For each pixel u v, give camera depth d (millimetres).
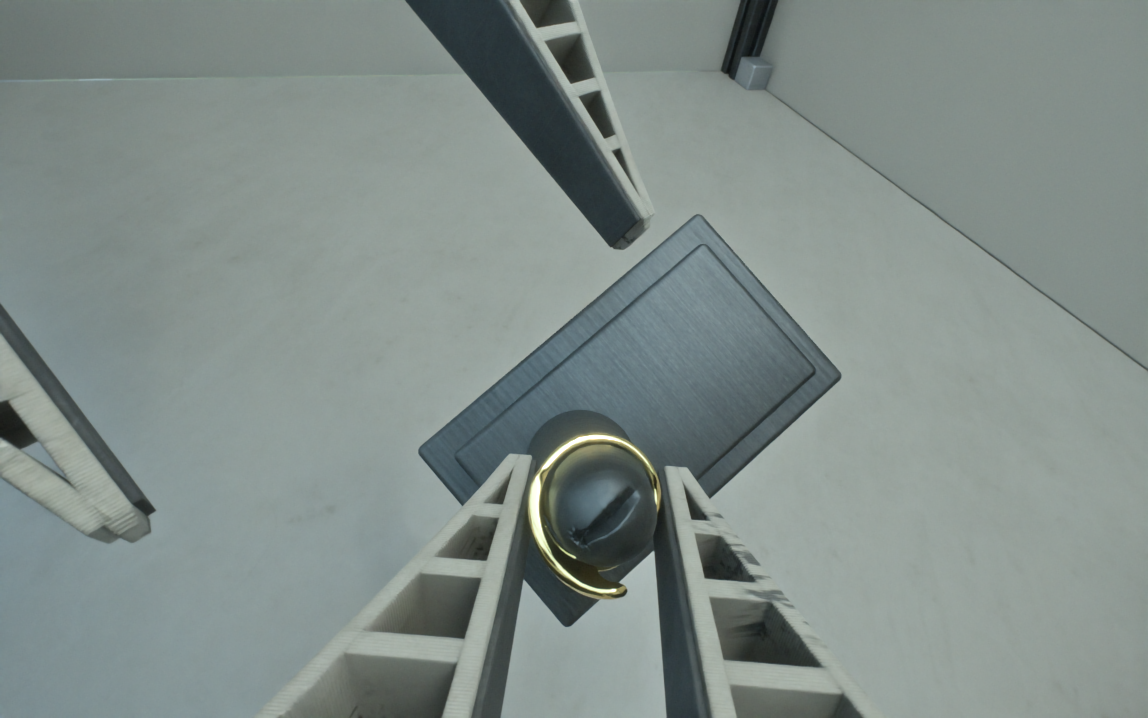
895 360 471
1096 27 493
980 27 578
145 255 443
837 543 345
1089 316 539
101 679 251
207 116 604
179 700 249
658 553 89
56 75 614
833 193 666
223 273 440
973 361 483
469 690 55
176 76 654
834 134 774
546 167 118
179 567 287
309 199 523
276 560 296
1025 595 337
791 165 704
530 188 586
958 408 440
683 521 83
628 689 275
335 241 485
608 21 790
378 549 307
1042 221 560
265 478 327
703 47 872
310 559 298
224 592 282
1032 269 577
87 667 253
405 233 506
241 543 300
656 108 774
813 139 769
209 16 626
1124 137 489
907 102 667
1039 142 549
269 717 51
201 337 393
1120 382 488
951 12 602
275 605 281
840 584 327
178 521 303
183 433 340
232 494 318
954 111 619
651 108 771
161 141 559
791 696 58
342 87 695
